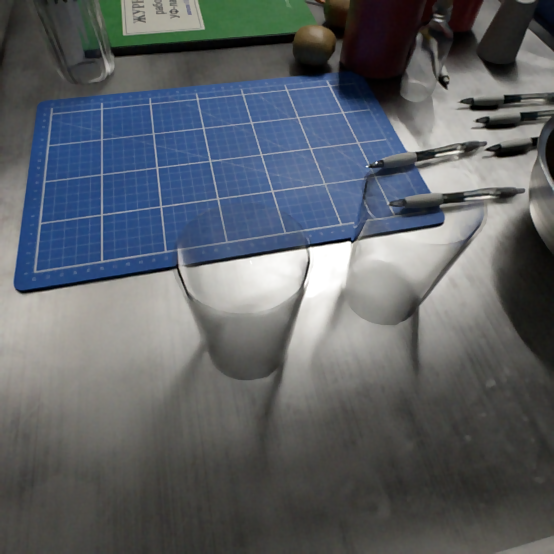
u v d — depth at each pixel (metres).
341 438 0.269
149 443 0.264
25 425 0.267
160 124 0.430
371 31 0.450
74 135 0.417
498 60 0.518
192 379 0.287
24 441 0.262
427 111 0.463
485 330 0.315
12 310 0.312
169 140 0.417
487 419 0.278
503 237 0.366
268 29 0.530
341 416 0.276
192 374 0.289
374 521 0.244
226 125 0.433
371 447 0.266
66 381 0.284
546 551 0.199
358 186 0.390
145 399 0.279
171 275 0.333
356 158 0.412
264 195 0.380
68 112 0.436
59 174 0.386
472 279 0.340
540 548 0.212
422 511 0.247
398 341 0.308
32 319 0.308
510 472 0.261
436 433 0.272
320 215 0.369
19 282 0.322
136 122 0.431
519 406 0.284
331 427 0.272
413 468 0.260
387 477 0.257
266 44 0.529
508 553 0.223
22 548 0.232
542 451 0.268
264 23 0.538
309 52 0.476
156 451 0.261
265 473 0.256
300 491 0.251
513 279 0.342
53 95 0.456
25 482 0.249
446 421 0.277
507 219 0.378
